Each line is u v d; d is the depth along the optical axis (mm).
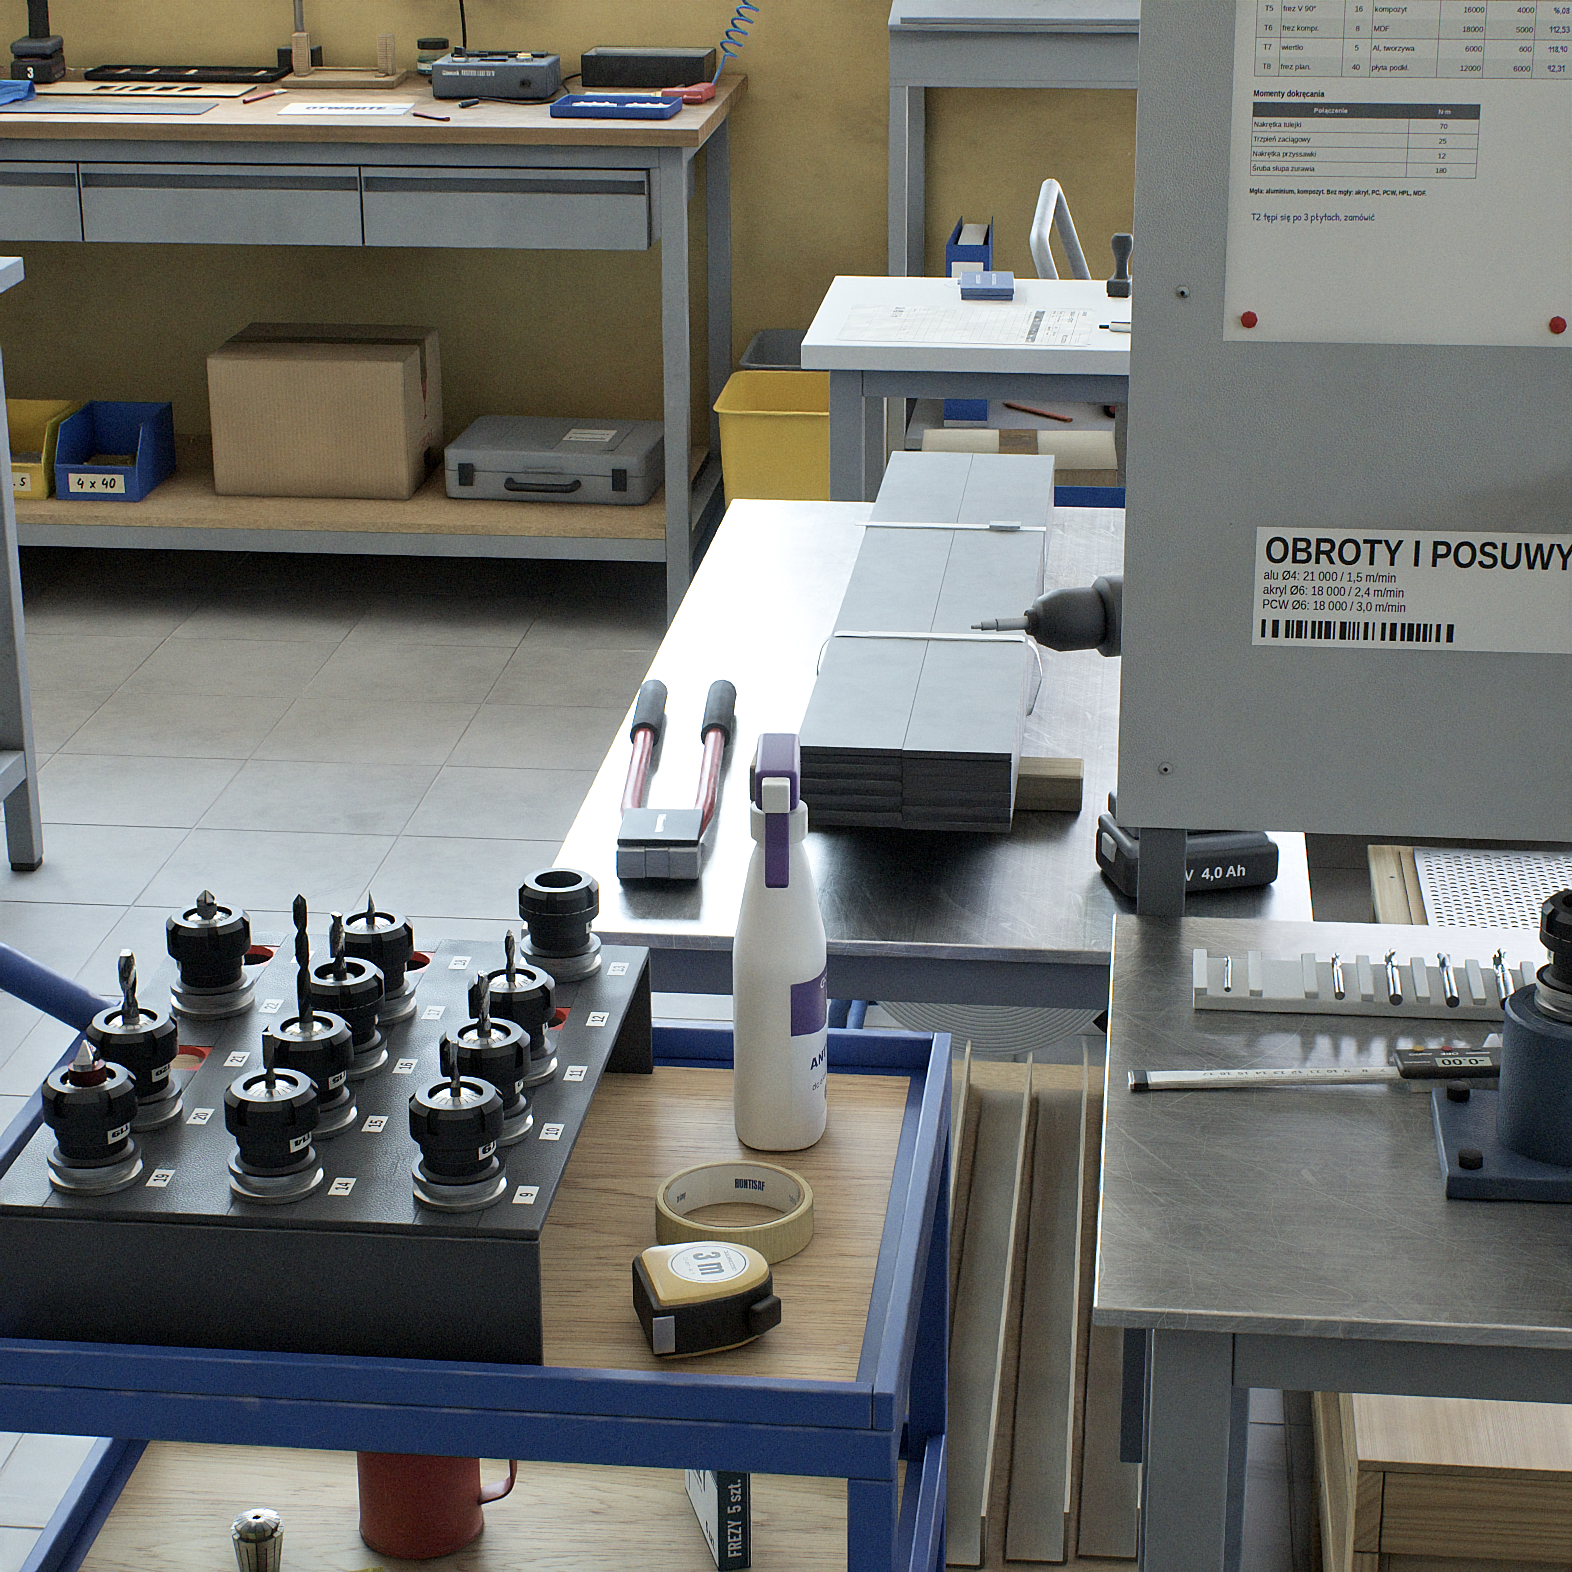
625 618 5854
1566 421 1980
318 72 5940
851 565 3249
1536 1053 1735
